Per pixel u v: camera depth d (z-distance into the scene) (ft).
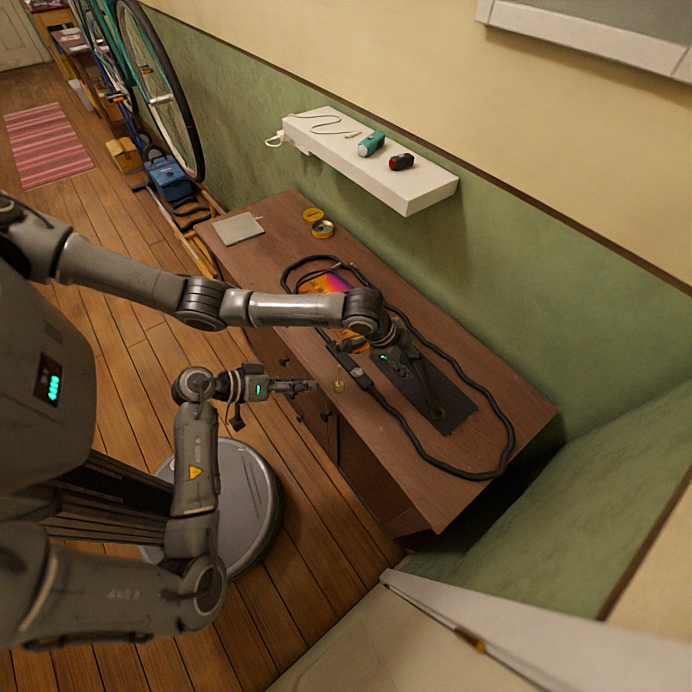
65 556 1.001
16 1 14.347
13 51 15.391
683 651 0.542
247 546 3.592
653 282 1.657
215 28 3.909
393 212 3.044
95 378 1.609
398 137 2.538
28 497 1.721
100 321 6.442
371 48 2.308
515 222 2.120
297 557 4.244
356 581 4.103
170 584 1.310
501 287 2.481
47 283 1.581
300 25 2.746
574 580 1.068
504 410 2.533
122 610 1.117
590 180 1.660
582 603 0.942
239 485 3.958
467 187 2.276
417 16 1.927
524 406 2.554
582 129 1.575
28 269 1.448
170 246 7.769
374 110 2.592
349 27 2.361
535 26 1.442
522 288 2.334
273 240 3.670
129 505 2.626
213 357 5.995
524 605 1.070
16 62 15.706
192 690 3.485
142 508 2.806
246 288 3.241
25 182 9.406
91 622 1.026
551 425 2.780
